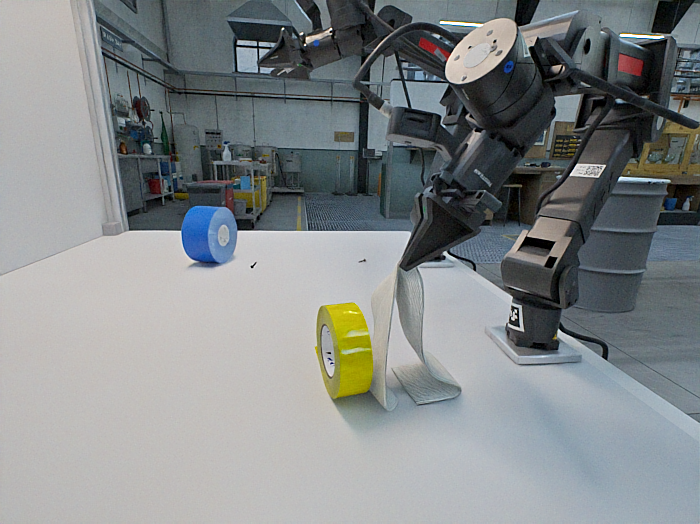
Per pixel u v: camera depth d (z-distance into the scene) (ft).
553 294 1.431
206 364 1.460
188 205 22.518
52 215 2.911
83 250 3.069
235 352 1.553
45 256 2.829
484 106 1.024
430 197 1.089
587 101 1.718
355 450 1.052
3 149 2.457
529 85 0.992
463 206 1.027
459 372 1.451
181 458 1.011
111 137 3.572
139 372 1.398
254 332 1.732
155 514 0.855
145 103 22.932
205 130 27.523
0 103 2.441
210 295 2.170
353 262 2.930
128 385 1.319
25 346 1.564
